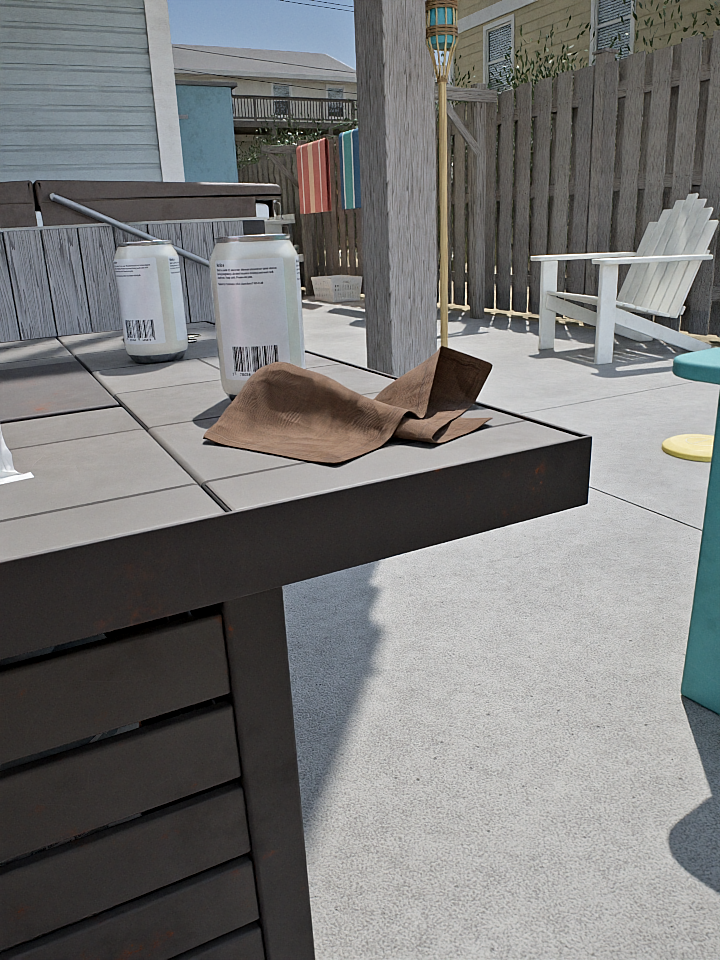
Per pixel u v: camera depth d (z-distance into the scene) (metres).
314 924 0.796
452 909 0.807
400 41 2.287
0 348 0.918
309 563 0.356
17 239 2.761
